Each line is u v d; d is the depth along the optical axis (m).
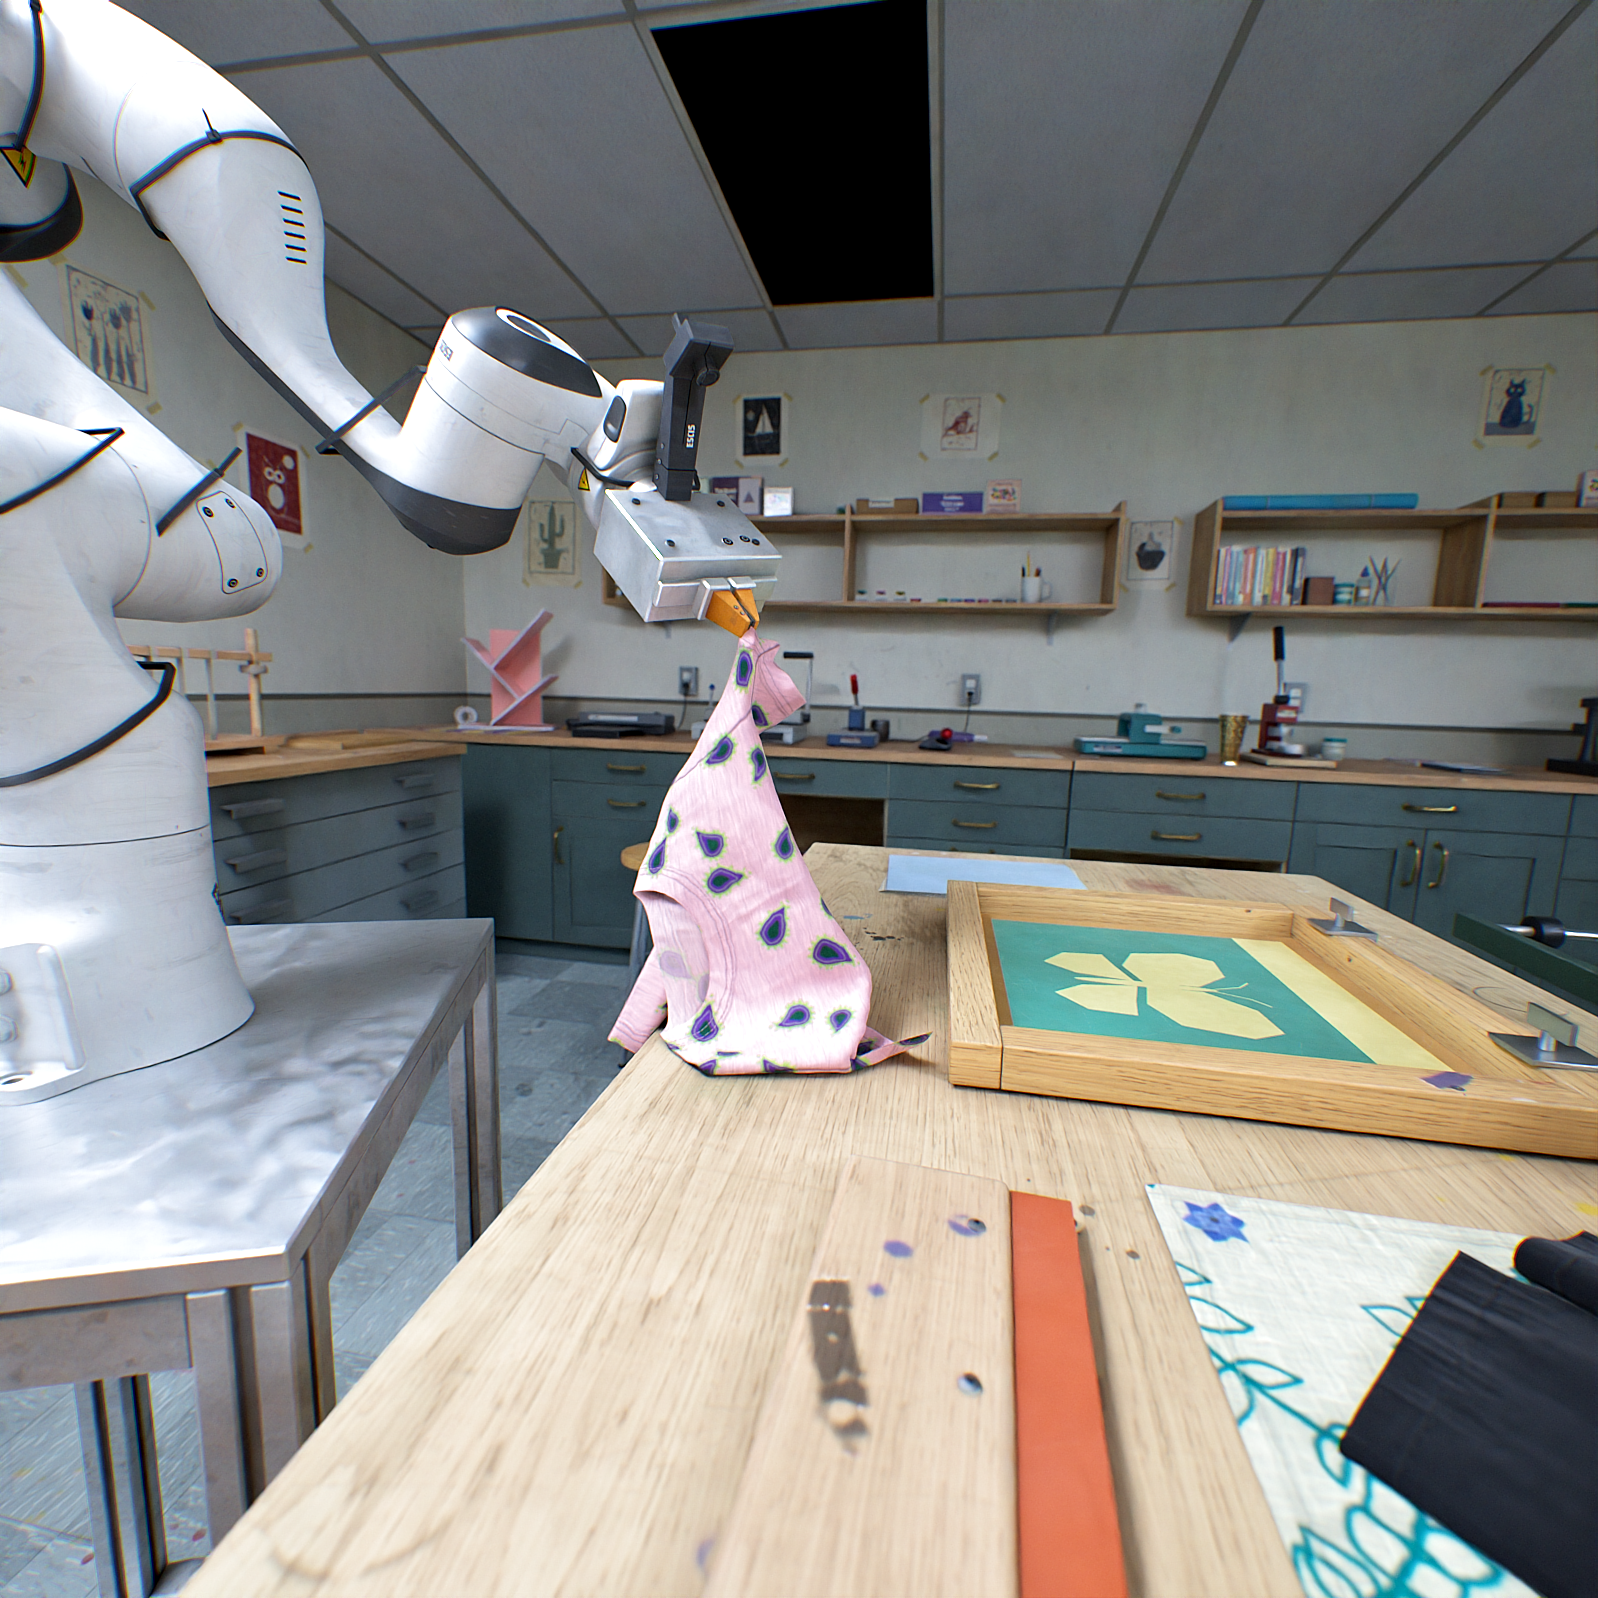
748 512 2.988
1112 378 2.900
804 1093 0.476
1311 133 1.828
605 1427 0.259
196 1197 0.361
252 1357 0.341
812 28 1.568
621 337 3.024
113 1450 0.757
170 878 0.491
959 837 2.586
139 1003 0.476
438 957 0.677
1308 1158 0.424
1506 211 2.095
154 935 0.484
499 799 2.877
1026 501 3.014
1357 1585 0.219
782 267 2.468
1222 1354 0.294
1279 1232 0.363
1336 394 2.777
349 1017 0.554
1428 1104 0.435
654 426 0.566
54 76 0.492
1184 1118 0.460
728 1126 0.438
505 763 2.853
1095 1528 0.219
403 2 1.546
